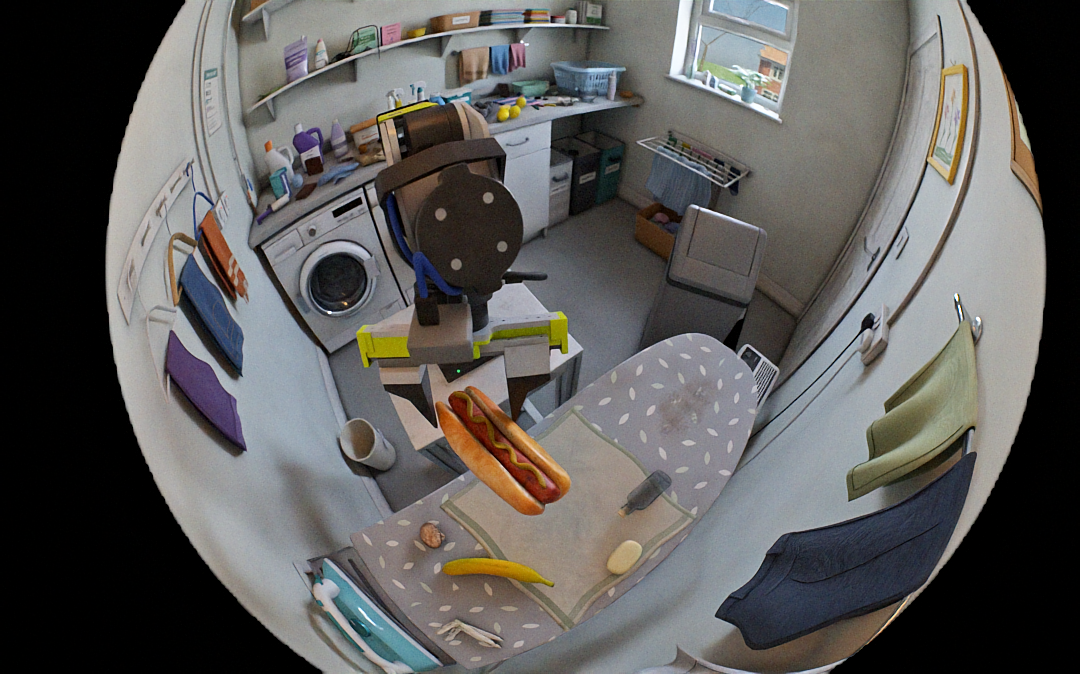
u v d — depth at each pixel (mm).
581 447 501
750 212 1902
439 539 324
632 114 2270
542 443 502
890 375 329
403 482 1041
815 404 651
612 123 2460
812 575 103
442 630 184
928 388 131
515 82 2009
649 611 360
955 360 99
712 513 709
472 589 280
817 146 1332
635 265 2160
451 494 411
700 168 1693
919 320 296
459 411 271
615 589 303
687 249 1155
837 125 1164
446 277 165
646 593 472
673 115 2012
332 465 731
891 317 426
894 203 710
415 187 182
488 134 195
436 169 164
